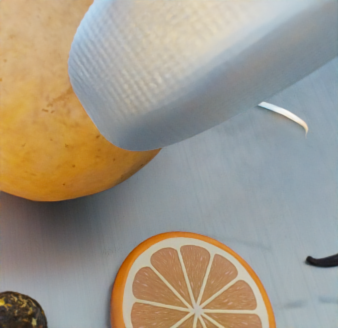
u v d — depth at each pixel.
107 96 0.070
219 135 0.333
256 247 0.298
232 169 0.322
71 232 0.270
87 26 0.071
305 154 0.346
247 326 0.263
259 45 0.063
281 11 0.062
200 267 0.272
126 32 0.067
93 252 0.268
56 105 0.207
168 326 0.251
